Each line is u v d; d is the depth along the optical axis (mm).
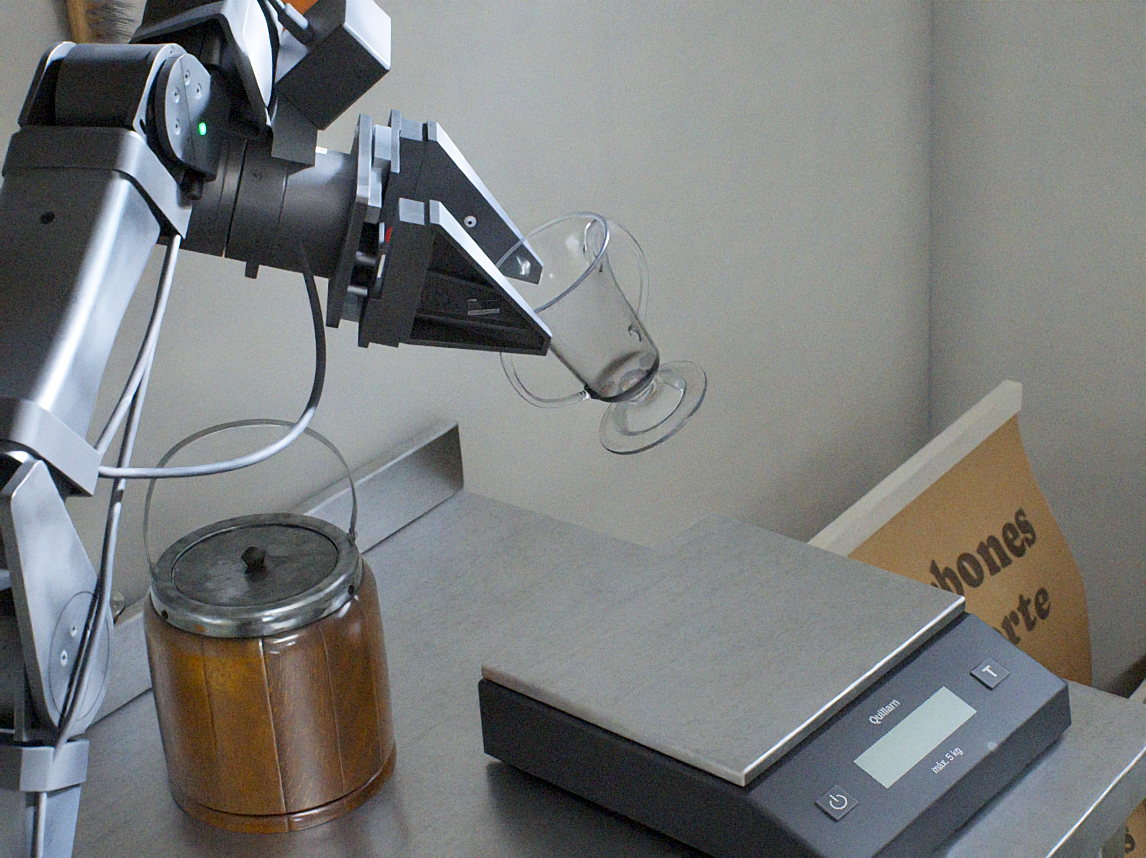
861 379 2375
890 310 2391
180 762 1451
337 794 1451
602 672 1452
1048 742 1469
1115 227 2289
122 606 1392
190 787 1455
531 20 1808
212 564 1451
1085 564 2472
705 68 2017
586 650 1476
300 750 1424
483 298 1122
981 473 2247
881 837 1345
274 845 1436
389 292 1093
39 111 1023
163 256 1550
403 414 1792
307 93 1070
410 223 1075
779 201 2166
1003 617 2206
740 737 1378
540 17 1816
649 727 1394
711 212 2077
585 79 1881
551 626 1505
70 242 977
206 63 1095
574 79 1870
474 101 1775
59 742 937
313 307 1102
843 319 2316
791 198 2182
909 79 2312
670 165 2008
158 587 1423
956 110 2349
